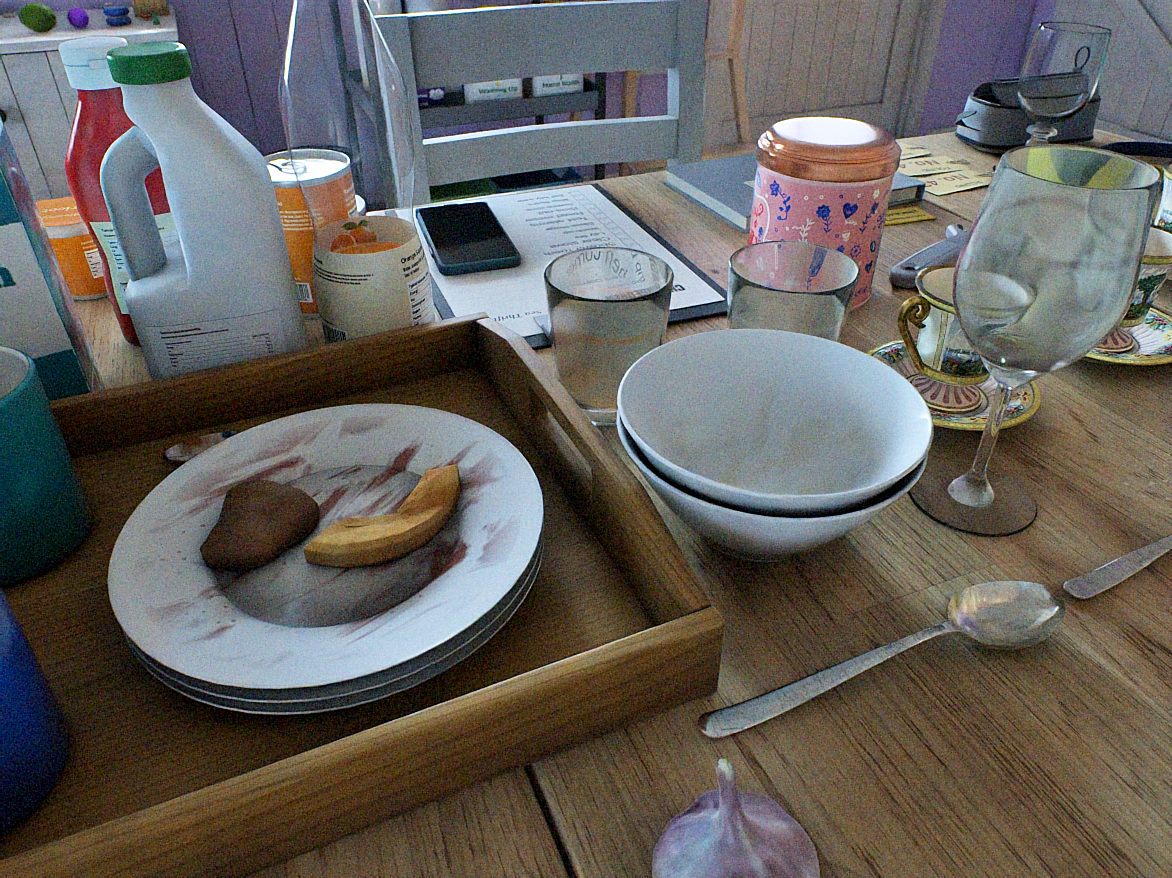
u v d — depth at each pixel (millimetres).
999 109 992
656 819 330
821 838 324
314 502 421
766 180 649
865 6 3113
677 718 368
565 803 336
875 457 441
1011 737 360
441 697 367
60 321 495
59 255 677
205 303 515
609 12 1015
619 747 356
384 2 2108
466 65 991
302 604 381
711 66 2907
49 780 327
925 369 546
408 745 311
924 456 392
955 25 3211
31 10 1872
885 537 463
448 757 324
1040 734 361
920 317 522
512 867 315
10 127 1920
